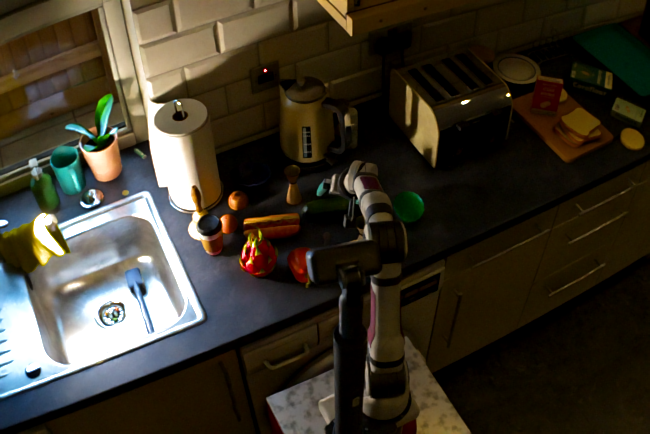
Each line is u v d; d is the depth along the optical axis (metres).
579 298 2.803
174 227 1.902
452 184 1.989
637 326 2.695
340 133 1.925
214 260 1.827
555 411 2.469
